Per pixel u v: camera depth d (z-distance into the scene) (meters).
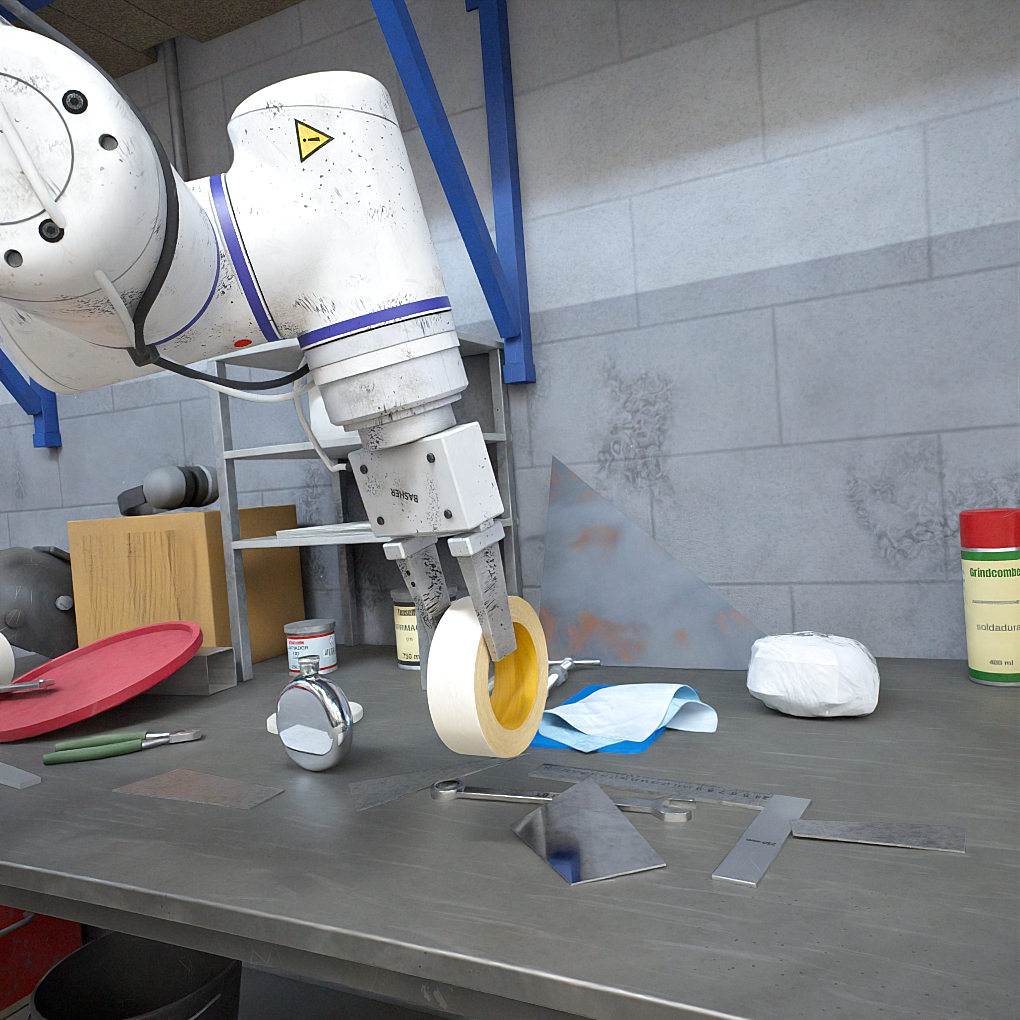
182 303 0.431
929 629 1.146
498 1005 0.527
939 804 0.666
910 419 1.140
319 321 0.502
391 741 0.938
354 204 0.485
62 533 1.955
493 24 1.341
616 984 0.461
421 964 0.514
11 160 0.322
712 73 1.229
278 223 0.480
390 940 0.525
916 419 1.137
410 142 1.466
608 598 1.259
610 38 1.294
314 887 0.602
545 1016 0.512
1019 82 1.064
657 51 1.263
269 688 1.258
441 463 0.523
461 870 0.610
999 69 1.072
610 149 1.304
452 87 1.422
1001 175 1.078
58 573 1.540
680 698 0.973
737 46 1.211
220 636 1.385
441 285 0.529
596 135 1.313
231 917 0.585
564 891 0.567
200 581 1.377
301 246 0.484
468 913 0.548
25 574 1.503
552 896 0.562
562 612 1.287
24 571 1.505
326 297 0.496
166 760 0.938
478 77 1.399
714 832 0.641
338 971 0.584
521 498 1.413
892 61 1.125
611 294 1.318
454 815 0.712
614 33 1.290
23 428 1.992
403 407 0.512
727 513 1.258
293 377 0.551
